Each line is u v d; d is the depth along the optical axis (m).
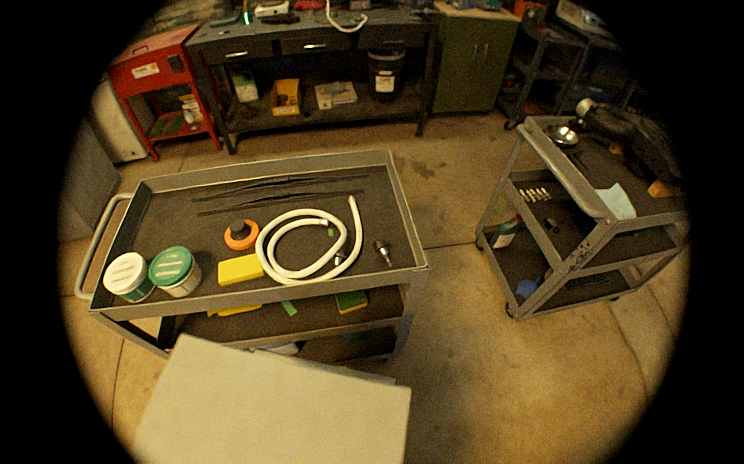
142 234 0.741
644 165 0.939
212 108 1.928
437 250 1.712
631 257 1.060
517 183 1.307
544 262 1.505
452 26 1.952
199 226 0.760
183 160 2.232
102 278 0.599
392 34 1.757
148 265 0.681
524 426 1.147
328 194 0.831
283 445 0.237
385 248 0.688
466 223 1.845
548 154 0.968
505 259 1.514
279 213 0.791
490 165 2.217
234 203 0.814
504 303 1.507
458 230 1.809
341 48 1.779
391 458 0.233
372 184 0.869
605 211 0.763
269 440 0.238
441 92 2.381
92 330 1.343
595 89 2.571
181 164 2.198
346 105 2.298
